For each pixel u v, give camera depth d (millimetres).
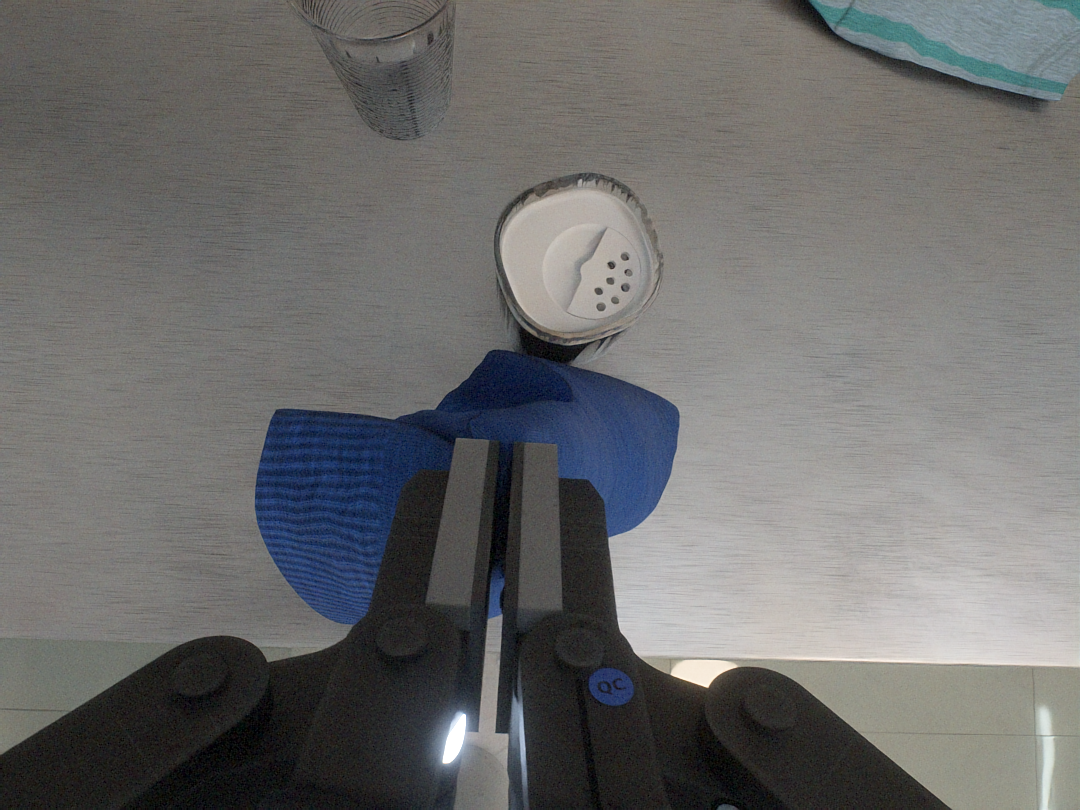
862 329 357
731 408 350
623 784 65
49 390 338
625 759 67
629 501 255
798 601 341
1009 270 364
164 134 354
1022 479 352
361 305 348
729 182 363
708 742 71
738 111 368
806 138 367
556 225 288
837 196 365
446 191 357
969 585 345
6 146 350
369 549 136
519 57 366
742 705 72
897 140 369
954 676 1210
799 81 371
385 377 345
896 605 342
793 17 375
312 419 147
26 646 1155
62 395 338
